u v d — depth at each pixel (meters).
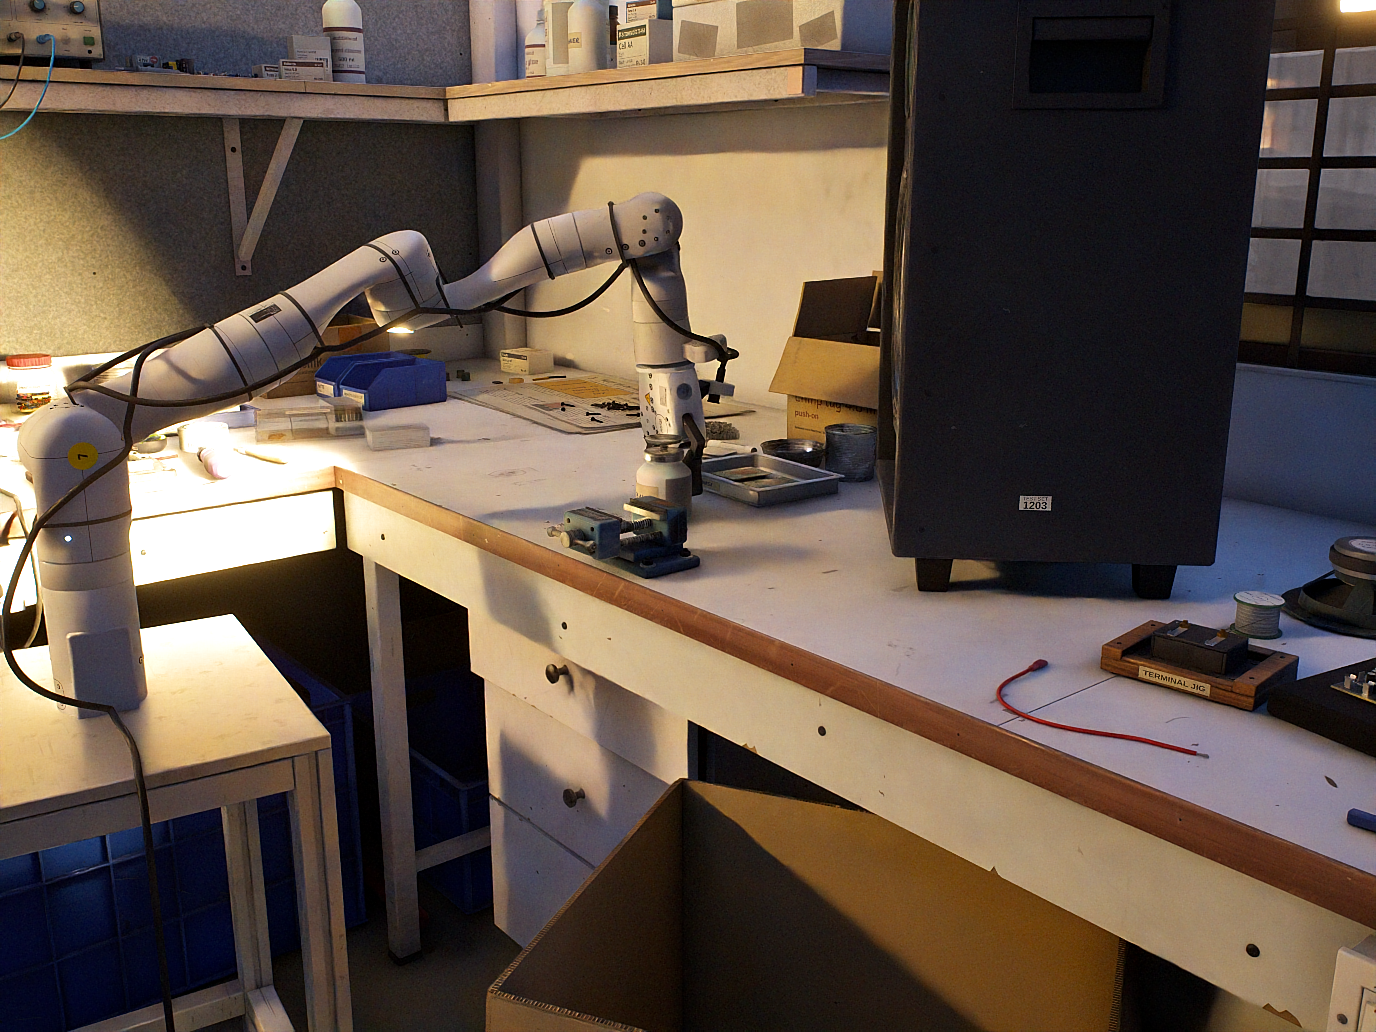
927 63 1.139
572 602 1.442
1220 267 1.158
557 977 1.104
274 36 2.575
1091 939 1.220
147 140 2.462
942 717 1.015
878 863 1.287
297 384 2.471
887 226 1.560
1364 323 1.565
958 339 1.197
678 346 1.575
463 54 2.844
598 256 1.536
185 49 2.473
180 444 1.967
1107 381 1.193
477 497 1.684
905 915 1.289
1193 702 1.022
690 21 1.980
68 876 1.830
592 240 1.524
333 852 1.354
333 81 2.448
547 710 1.738
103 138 2.412
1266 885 0.832
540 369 2.763
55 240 2.394
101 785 1.212
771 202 2.271
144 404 1.346
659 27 2.092
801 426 1.966
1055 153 1.147
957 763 1.026
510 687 1.810
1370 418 1.532
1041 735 0.961
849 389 1.835
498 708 1.895
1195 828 0.853
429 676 2.613
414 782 2.290
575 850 1.784
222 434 1.977
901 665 1.100
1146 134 1.136
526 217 2.897
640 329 1.577
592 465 1.874
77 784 1.212
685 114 2.414
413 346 2.900
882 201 2.071
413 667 2.626
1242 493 1.672
